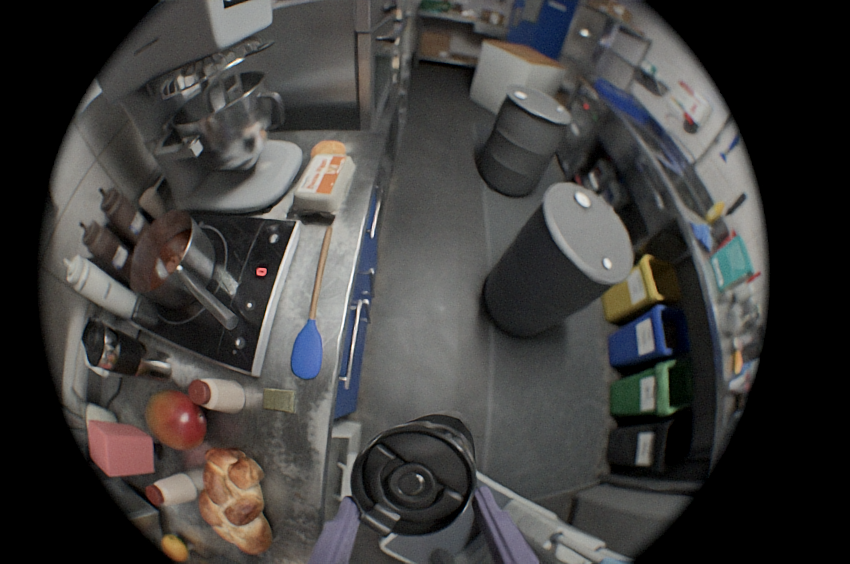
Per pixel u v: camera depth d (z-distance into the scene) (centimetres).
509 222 173.3
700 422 65.7
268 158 56.8
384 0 51.3
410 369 128.3
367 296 109.5
